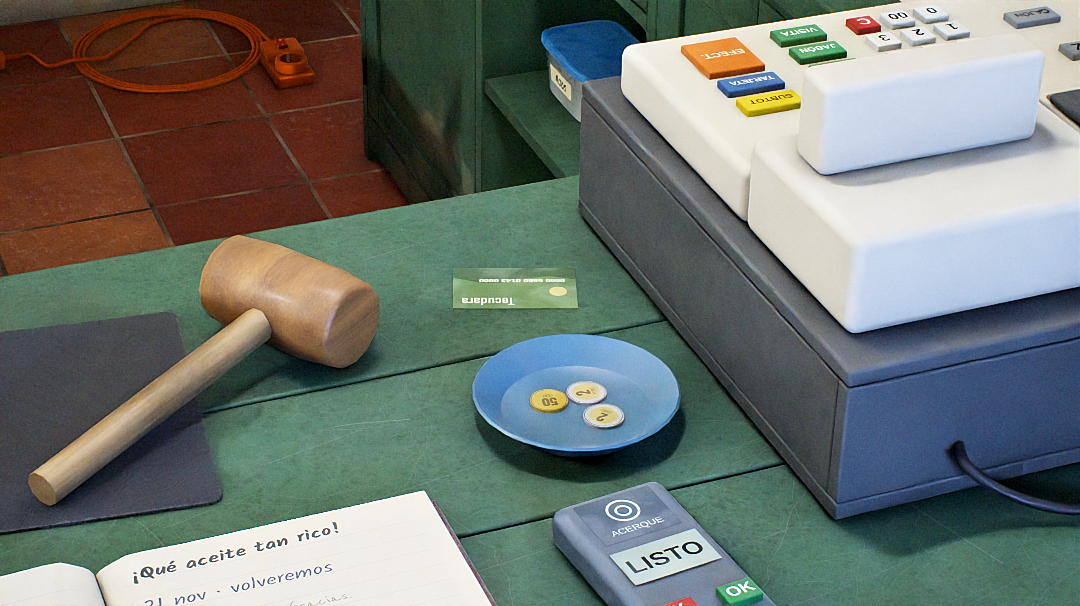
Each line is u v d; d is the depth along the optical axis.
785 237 1.372
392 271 1.591
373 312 1.481
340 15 4.157
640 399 1.448
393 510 1.329
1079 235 1.346
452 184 3.296
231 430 1.422
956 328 1.332
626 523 1.304
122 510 1.346
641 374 1.463
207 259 1.601
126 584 1.270
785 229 1.370
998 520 1.356
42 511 1.344
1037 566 1.318
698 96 1.497
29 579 1.261
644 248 1.550
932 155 1.375
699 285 1.472
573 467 1.395
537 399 1.444
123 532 1.332
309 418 1.435
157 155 3.683
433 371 1.483
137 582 1.268
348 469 1.389
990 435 1.359
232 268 1.481
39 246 3.428
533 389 1.458
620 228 1.585
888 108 1.341
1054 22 1.604
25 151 3.687
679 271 1.499
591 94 1.591
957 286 1.329
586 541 1.291
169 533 1.332
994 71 1.357
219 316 1.494
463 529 1.340
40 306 1.544
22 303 1.547
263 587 1.267
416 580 1.274
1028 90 1.374
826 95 1.322
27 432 1.413
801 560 1.320
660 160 1.504
